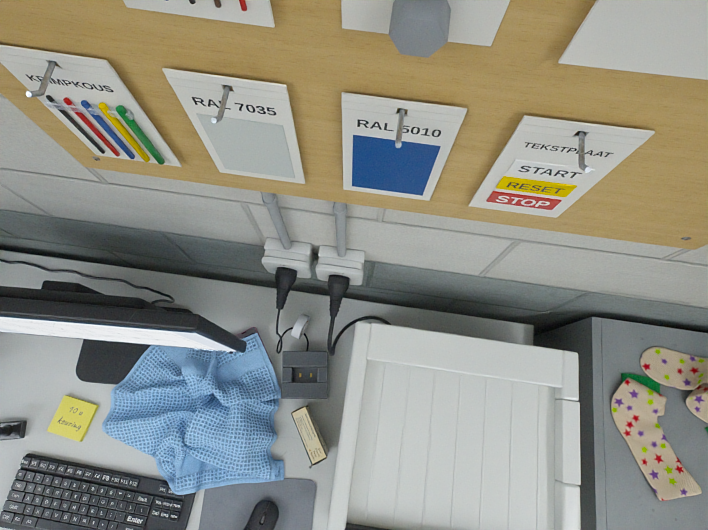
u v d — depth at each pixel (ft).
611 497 2.757
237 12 0.897
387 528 2.514
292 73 1.082
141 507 3.111
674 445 2.848
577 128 1.088
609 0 0.764
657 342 3.029
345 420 2.580
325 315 3.575
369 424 2.667
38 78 1.208
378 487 2.571
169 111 1.315
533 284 2.794
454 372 2.760
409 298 3.608
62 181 2.280
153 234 2.921
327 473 3.248
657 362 2.979
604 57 0.877
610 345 3.019
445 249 2.431
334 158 1.435
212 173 1.665
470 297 3.308
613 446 2.839
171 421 3.264
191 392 3.310
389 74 1.039
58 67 1.156
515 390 2.735
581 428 3.015
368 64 1.018
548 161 1.236
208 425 3.130
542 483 2.591
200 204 2.310
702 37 0.809
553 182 1.337
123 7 0.965
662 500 2.732
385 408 2.694
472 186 1.482
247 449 3.099
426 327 3.560
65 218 2.868
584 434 2.969
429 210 1.704
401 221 2.151
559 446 2.591
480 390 2.732
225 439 3.077
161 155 1.527
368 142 1.264
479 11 0.836
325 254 2.621
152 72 1.157
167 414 3.230
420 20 0.779
